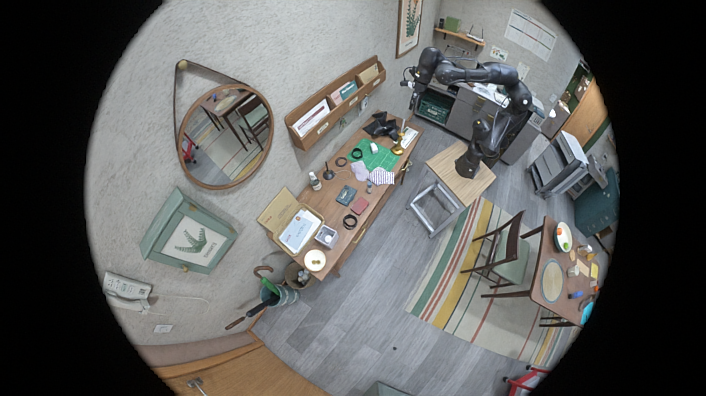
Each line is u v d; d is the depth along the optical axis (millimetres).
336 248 948
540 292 708
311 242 970
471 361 1060
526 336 1025
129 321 257
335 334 1346
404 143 1253
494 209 1782
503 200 1826
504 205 1795
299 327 1381
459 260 1573
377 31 860
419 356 1181
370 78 1050
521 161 2082
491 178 1115
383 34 922
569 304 575
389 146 1247
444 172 1159
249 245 908
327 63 734
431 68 689
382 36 928
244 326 1236
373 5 688
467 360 1075
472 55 1626
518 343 1014
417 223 1796
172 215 390
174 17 169
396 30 1003
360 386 1074
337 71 821
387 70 1232
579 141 1352
